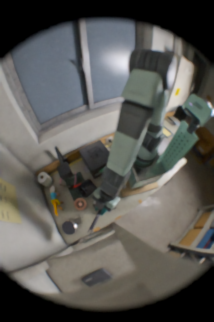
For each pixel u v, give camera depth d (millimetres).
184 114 1712
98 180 795
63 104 609
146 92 144
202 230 717
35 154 636
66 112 669
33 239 315
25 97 400
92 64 439
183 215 1276
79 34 223
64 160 796
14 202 342
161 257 55
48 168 783
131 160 245
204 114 165
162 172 534
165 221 1279
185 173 1670
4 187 315
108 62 463
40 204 600
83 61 388
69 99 603
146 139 442
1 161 356
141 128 188
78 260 258
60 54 306
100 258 265
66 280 198
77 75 481
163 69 109
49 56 284
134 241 138
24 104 429
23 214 364
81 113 721
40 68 319
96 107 746
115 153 253
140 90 148
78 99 640
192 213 1259
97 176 784
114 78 596
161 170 541
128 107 173
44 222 510
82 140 813
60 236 574
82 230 606
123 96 168
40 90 434
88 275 217
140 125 184
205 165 1727
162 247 1059
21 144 505
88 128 748
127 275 55
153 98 145
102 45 333
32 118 538
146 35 260
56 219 641
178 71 444
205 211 1213
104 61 447
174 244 958
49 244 399
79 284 192
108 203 357
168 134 1021
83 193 717
